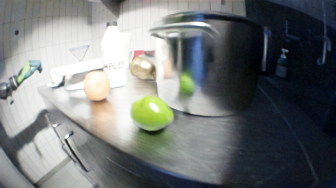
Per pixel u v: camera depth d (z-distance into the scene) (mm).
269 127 149
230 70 156
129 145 133
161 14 690
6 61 244
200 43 151
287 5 354
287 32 397
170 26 120
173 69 187
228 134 148
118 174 226
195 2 586
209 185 88
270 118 171
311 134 105
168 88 208
